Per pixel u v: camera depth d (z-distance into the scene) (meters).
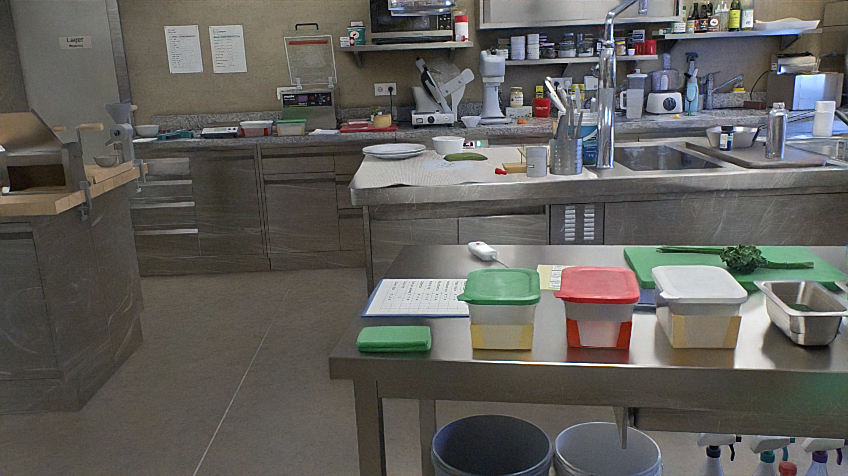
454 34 4.781
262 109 5.166
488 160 3.169
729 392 1.083
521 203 2.699
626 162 2.981
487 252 1.669
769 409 1.118
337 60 5.088
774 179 2.651
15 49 5.430
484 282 1.222
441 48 5.081
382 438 1.257
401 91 5.153
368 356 1.166
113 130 3.360
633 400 1.149
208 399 3.005
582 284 1.192
